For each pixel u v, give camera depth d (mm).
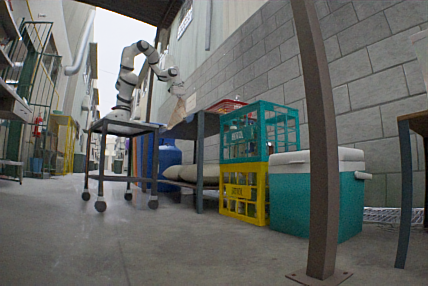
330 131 444
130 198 1640
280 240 726
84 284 341
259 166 1020
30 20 2228
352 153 705
